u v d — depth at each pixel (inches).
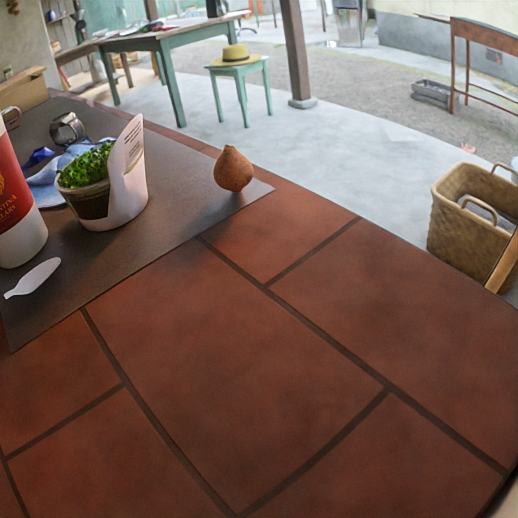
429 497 5.90
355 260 11.44
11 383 9.66
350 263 11.38
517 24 93.63
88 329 10.97
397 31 155.23
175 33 84.86
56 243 14.68
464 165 52.52
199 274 12.03
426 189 66.01
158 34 82.33
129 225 14.64
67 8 191.54
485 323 8.80
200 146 19.03
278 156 82.07
